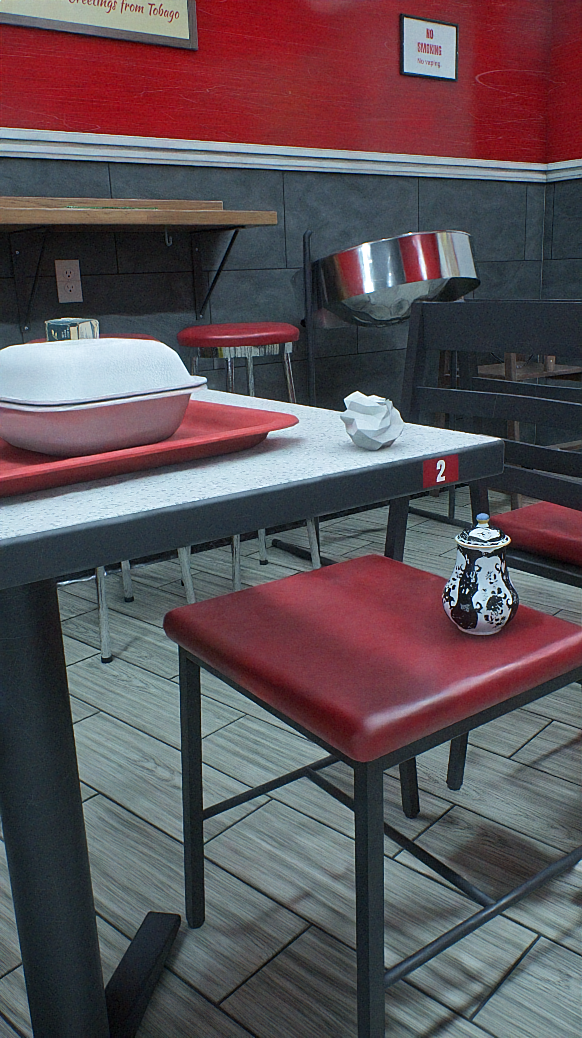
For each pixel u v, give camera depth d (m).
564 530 1.341
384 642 0.962
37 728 0.768
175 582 2.587
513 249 3.508
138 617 2.330
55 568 0.467
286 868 1.324
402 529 1.267
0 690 0.754
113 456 0.548
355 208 2.988
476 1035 1.024
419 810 1.437
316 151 2.817
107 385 0.608
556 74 3.410
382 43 2.919
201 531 0.516
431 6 3.013
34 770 0.776
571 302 1.026
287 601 1.093
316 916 1.223
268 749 1.658
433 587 1.122
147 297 2.588
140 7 2.395
